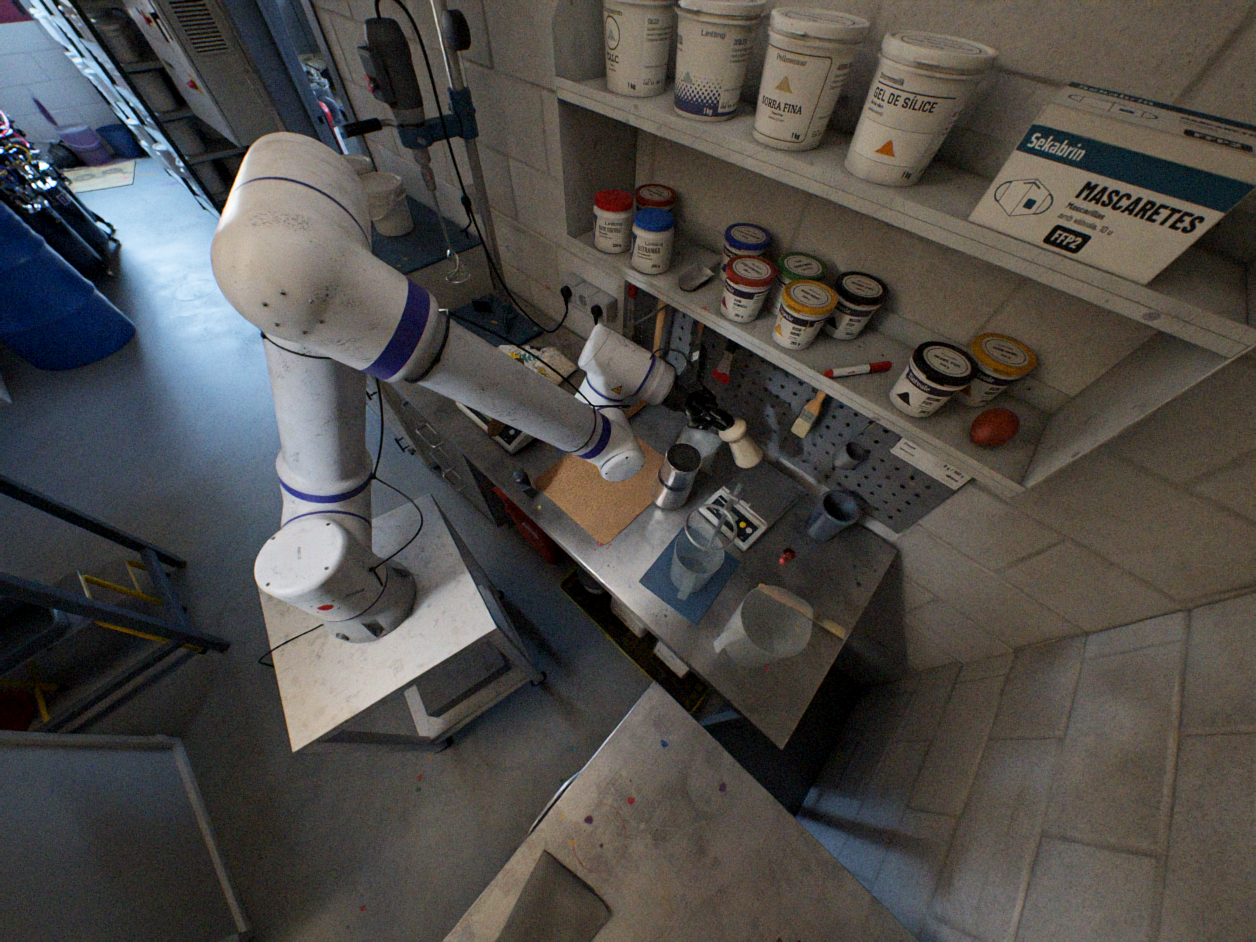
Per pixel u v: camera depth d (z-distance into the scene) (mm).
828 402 1010
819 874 754
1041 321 669
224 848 1375
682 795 810
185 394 2496
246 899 1310
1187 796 578
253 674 1673
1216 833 526
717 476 1250
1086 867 626
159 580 1660
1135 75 478
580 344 1564
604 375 848
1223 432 601
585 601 1909
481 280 1754
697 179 921
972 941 693
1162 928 509
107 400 2439
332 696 861
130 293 3022
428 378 526
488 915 702
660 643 1553
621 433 817
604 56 786
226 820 1416
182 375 2583
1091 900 592
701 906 722
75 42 3240
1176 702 676
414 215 1740
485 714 1639
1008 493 638
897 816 1055
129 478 2151
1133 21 458
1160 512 709
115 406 2417
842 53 534
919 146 527
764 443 1247
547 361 1335
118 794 1232
